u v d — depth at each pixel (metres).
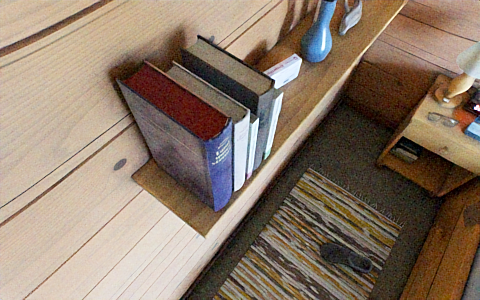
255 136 0.411
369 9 0.773
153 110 0.332
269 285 1.566
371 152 2.017
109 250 0.603
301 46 0.655
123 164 0.478
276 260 1.630
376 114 2.101
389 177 1.926
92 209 0.480
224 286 1.558
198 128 0.316
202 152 0.328
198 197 0.489
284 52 0.683
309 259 1.642
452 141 1.462
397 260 1.666
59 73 0.308
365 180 1.908
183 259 1.104
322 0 0.570
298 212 1.774
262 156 0.533
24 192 0.358
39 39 0.278
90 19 0.303
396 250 1.693
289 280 1.584
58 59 0.300
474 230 1.330
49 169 0.366
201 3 0.419
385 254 1.674
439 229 1.545
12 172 0.331
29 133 0.320
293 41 0.703
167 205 0.488
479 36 1.457
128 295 0.841
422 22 1.547
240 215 1.542
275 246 1.668
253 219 1.748
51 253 0.462
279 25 0.660
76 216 0.458
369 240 1.710
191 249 1.117
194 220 0.476
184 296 1.471
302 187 1.857
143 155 0.509
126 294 0.823
